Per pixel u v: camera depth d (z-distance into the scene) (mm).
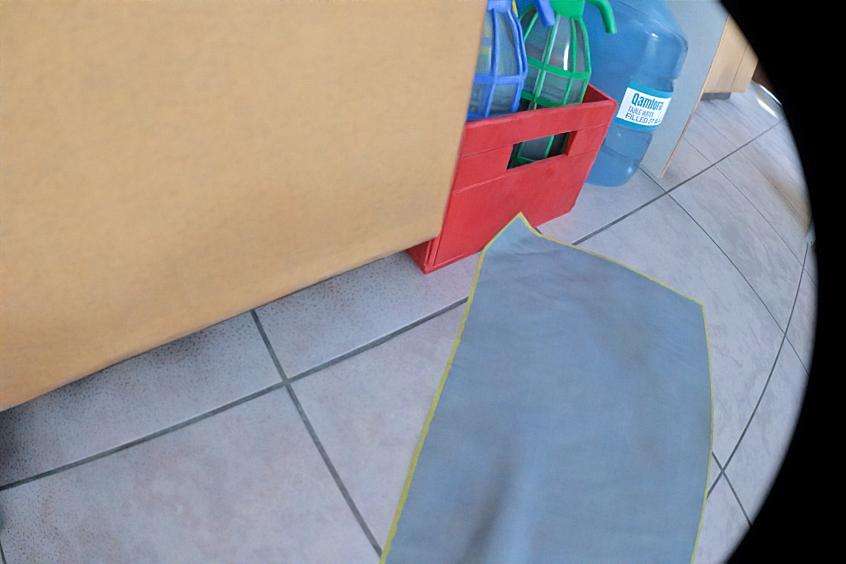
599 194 511
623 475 280
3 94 96
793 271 448
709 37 341
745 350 351
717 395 318
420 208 269
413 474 293
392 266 418
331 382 341
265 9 129
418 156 231
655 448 291
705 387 325
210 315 243
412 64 179
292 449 305
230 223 203
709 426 296
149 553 243
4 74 91
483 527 258
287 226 224
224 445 304
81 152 133
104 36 106
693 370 339
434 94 200
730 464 266
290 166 195
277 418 321
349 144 202
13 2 75
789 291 416
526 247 438
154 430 307
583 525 257
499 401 330
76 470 276
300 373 346
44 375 204
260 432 313
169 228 185
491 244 427
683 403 316
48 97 109
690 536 230
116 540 245
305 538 262
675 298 399
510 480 278
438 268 414
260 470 294
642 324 377
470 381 341
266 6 128
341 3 140
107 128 133
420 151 229
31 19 84
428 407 329
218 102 151
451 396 333
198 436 307
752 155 732
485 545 244
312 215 227
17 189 126
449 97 206
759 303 398
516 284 406
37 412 303
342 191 224
